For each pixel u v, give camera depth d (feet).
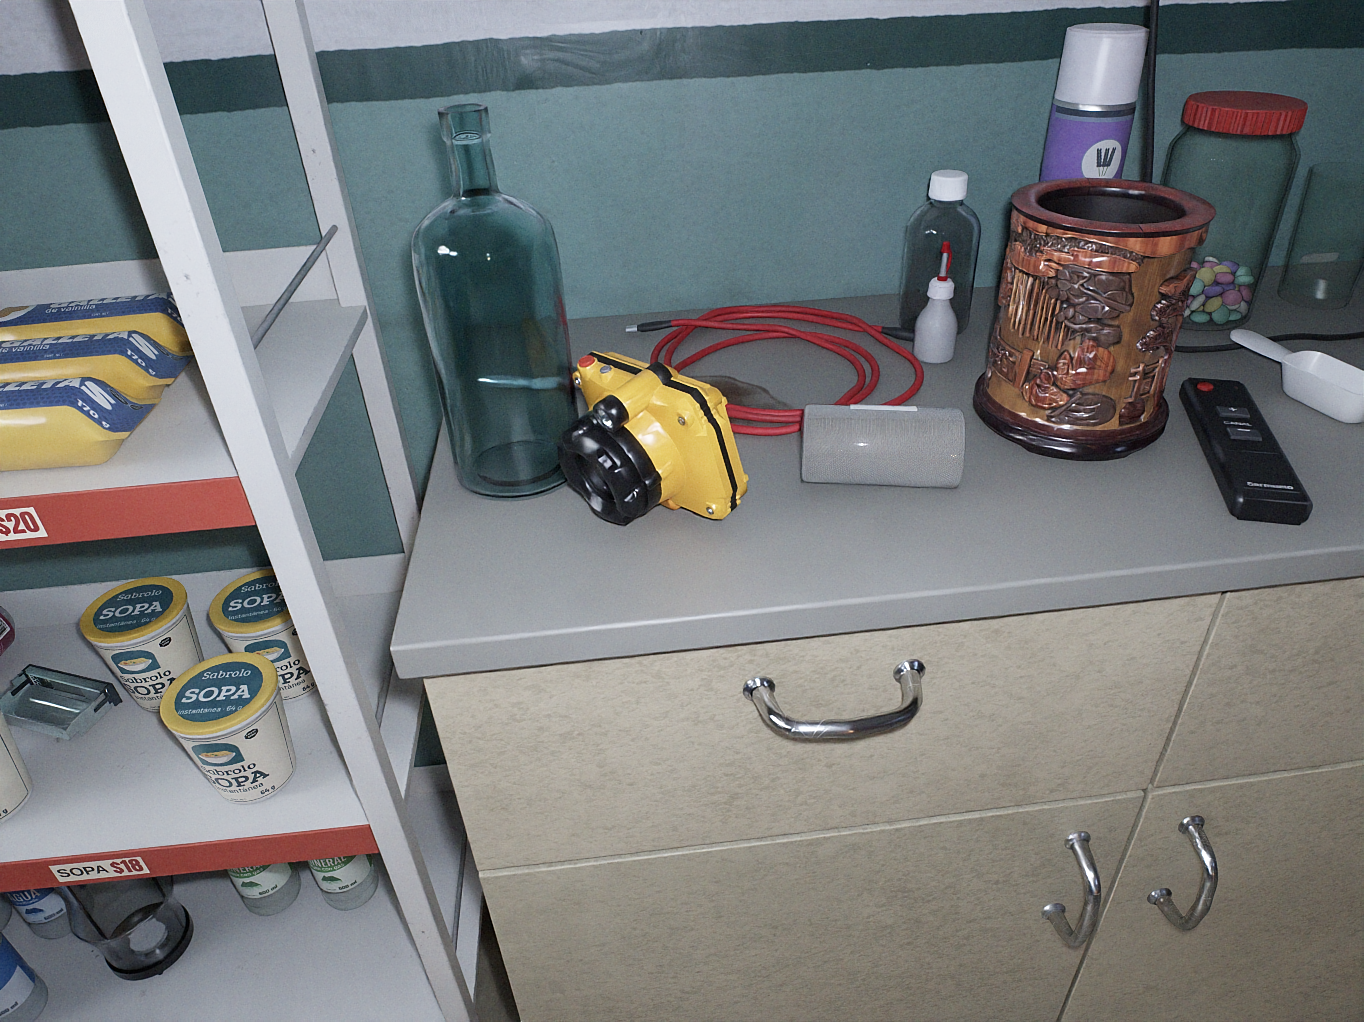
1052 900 2.445
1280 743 2.172
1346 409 2.099
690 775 1.991
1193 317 2.581
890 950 2.493
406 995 3.214
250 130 2.452
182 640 2.782
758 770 2.006
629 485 1.724
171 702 2.413
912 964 2.548
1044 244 1.864
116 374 2.040
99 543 3.113
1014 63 2.573
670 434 1.737
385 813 2.437
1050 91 2.627
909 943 2.483
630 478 1.722
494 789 1.946
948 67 2.561
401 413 2.970
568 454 1.812
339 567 3.245
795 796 2.071
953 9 2.478
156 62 1.451
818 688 1.883
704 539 1.848
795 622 1.686
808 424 1.900
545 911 2.213
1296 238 2.973
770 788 2.046
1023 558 1.755
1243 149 2.785
